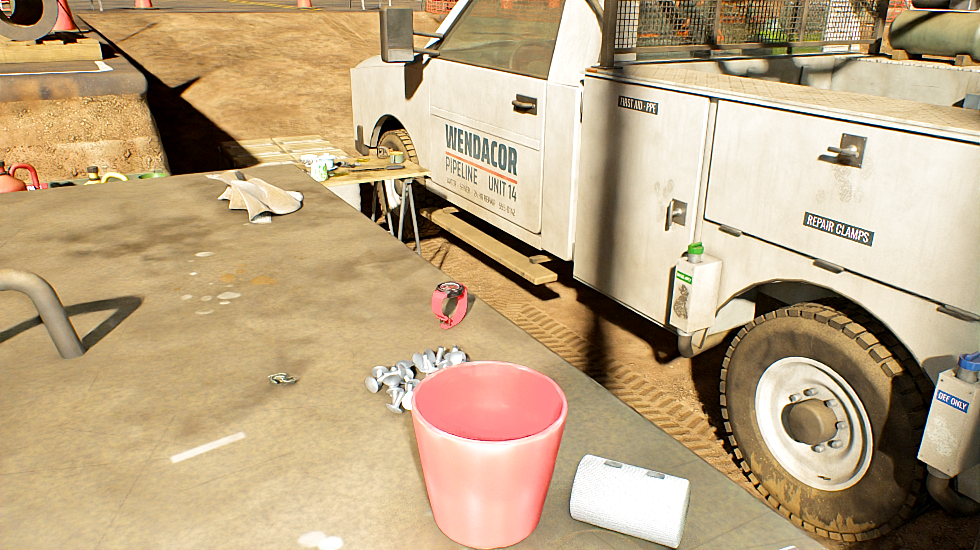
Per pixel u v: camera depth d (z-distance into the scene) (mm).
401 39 4326
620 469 512
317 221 1190
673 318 2784
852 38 4107
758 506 548
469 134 4256
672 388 3526
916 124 1999
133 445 610
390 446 613
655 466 592
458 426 551
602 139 3152
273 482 567
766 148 2417
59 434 624
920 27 3602
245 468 583
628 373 3657
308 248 1068
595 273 3363
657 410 3341
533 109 3621
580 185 3347
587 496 506
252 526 521
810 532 2603
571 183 3464
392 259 1030
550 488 565
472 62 4124
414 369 737
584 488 508
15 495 549
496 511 479
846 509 2429
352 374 726
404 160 4403
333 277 964
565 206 3536
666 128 2805
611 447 616
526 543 509
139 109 3820
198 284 936
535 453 464
